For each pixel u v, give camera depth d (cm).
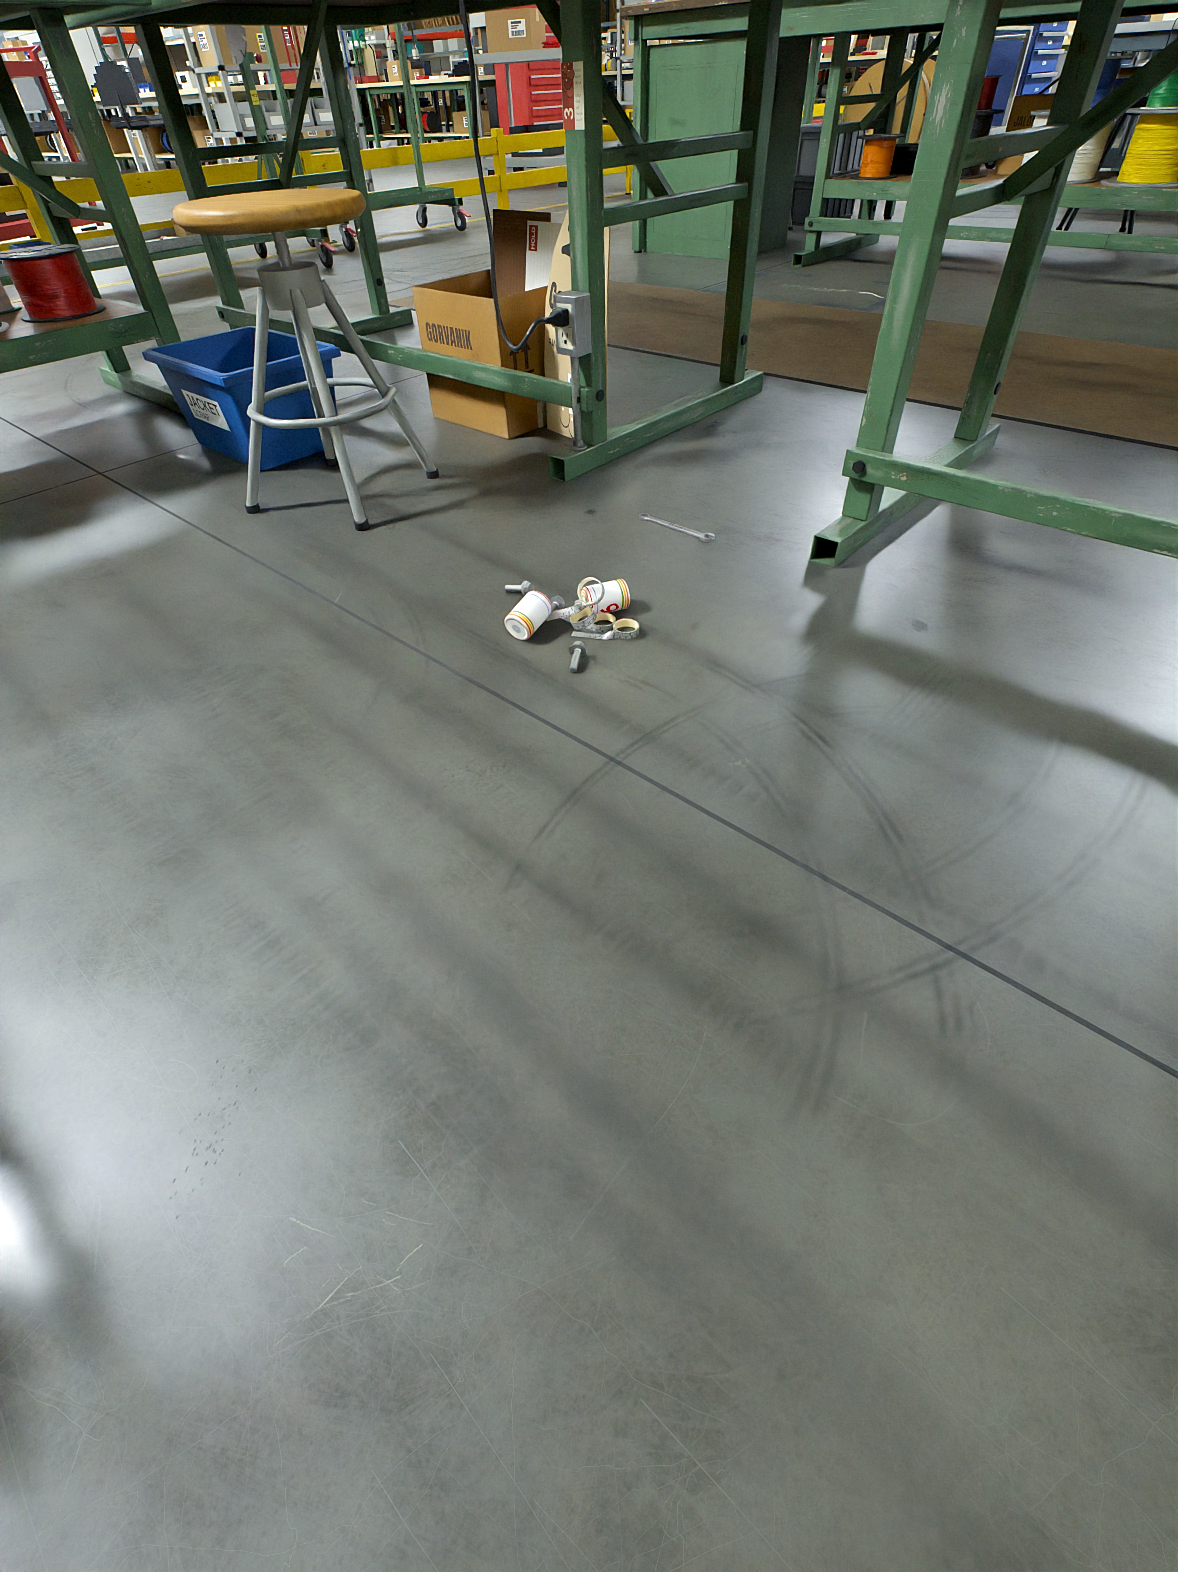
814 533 140.7
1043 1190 57.4
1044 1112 61.7
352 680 111.5
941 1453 46.8
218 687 111.6
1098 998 68.9
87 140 167.7
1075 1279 53.1
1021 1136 60.4
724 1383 49.7
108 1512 46.4
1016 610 118.1
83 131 166.6
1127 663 106.6
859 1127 61.4
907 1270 54.0
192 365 164.8
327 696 108.8
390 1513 45.8
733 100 317.9
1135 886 78.0
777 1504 45.4
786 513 147.7
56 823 91.7
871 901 78.0
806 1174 58.9
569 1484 46.4
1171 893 77.2
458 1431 48.5
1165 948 72.5
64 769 99.1
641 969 73.2
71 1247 57.3
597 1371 50.5
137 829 90.3
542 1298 53.6
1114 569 126.3
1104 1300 52.2
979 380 151.3
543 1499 46.0
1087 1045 65.7
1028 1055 65.2
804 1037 67.3
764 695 104.7
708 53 315.0
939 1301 52.5
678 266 347.7
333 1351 51.9
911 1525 44.5
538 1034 68.6
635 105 341.1
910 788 90.0
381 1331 52.6
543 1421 48.7
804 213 418.8
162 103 204.1
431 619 123.5
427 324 182.9
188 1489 47.0
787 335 246.0
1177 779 89.2
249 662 116.3
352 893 81.7
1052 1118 61.3
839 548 128.3
